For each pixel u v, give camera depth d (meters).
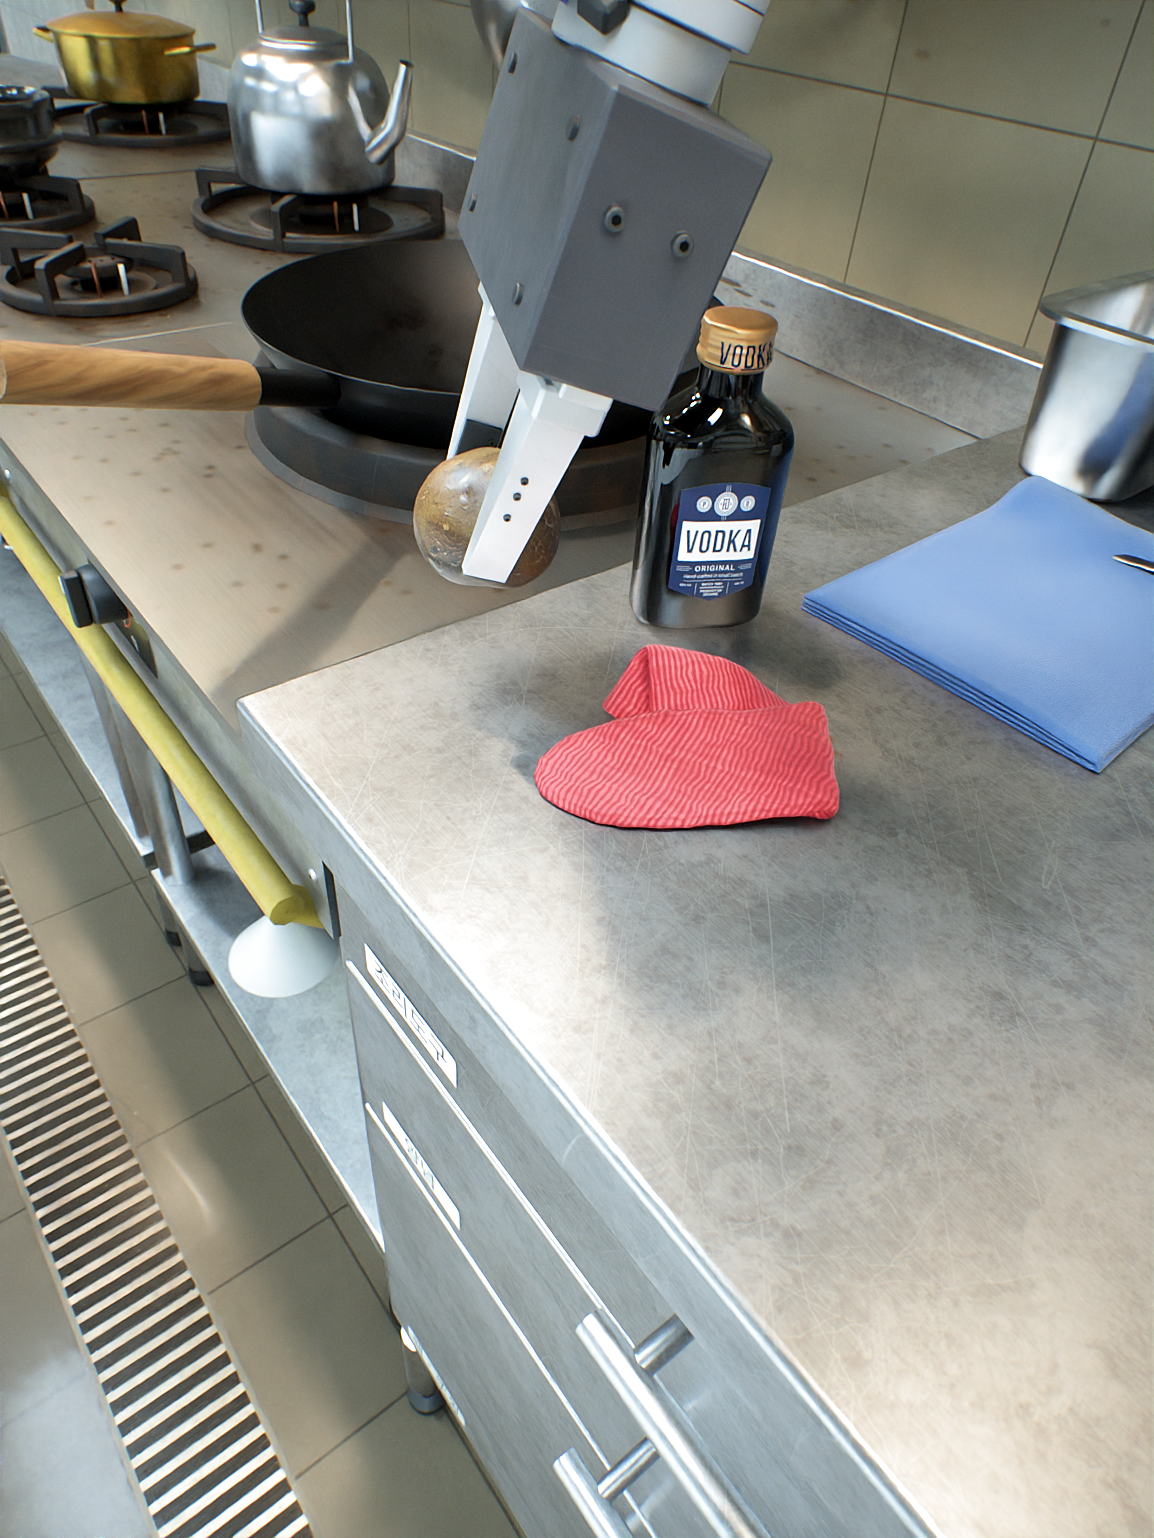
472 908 0.347
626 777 0.399
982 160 0.829
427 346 0.871
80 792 1.584
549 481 0.345
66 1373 0.979
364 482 0.664
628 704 0.426
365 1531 0.901
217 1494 0.915
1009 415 0.807
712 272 0.288
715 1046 0.311
